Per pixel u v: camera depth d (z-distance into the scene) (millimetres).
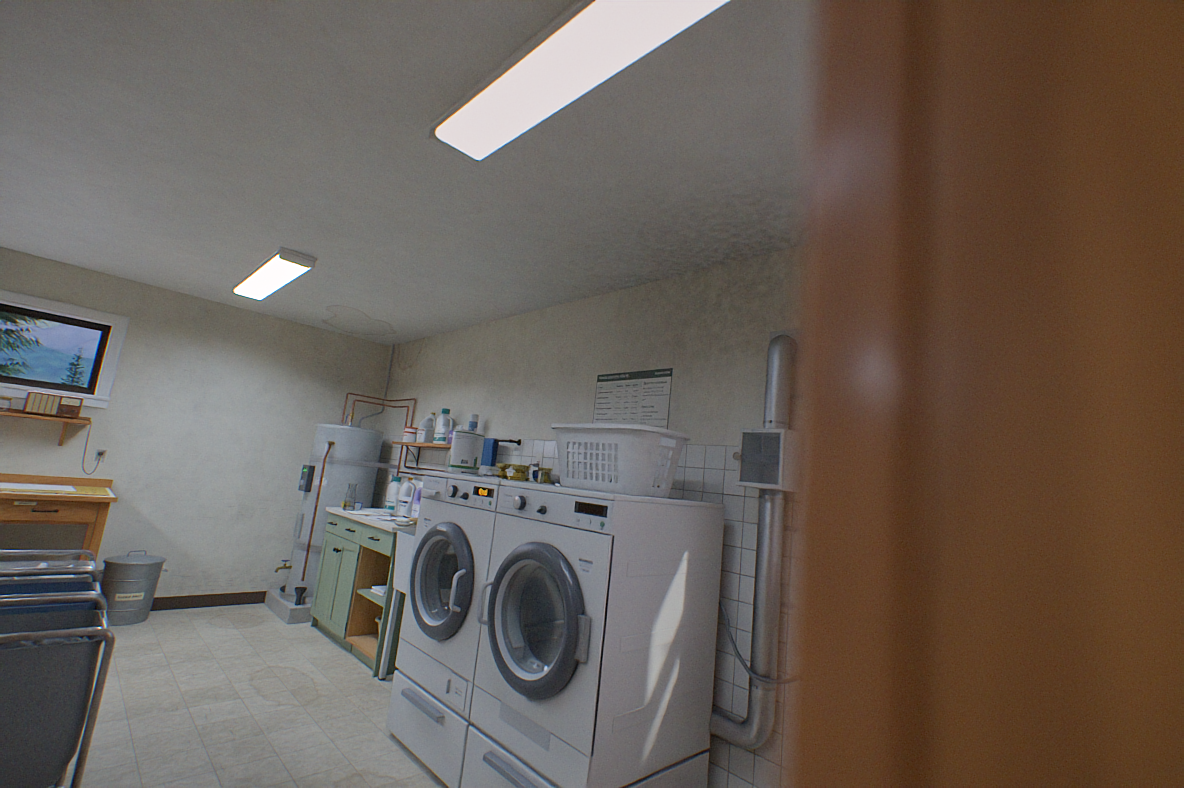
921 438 79
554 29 1379
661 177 2016
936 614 69
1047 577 62
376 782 2255
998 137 74
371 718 2800
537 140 1874
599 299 3342
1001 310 70
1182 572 55
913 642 74
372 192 2367
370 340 5358
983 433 69
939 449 72
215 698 2843
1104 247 64
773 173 1919
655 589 1998
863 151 90
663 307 2952
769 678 2085
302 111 1857
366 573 3787
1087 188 66
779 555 2165
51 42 1660
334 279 3603
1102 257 64
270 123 1946
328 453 4549
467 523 2479
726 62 1451
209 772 2207
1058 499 63
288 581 4460
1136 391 60
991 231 73
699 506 2212
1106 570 59
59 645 1574
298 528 4494
